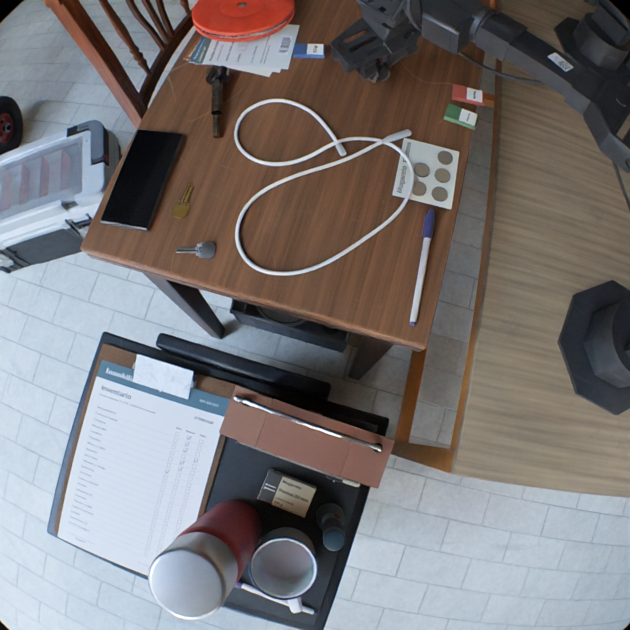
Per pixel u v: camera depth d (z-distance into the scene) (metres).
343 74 0.643
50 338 1.313
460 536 1.201
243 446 0.655
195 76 0.642
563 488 0.611
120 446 0.648
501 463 0.620
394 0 0.422
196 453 0.648
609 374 0.607
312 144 0.615
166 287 0.817
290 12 0.639
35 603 1.124
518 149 0.730
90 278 1.355
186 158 0.610
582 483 0.612
